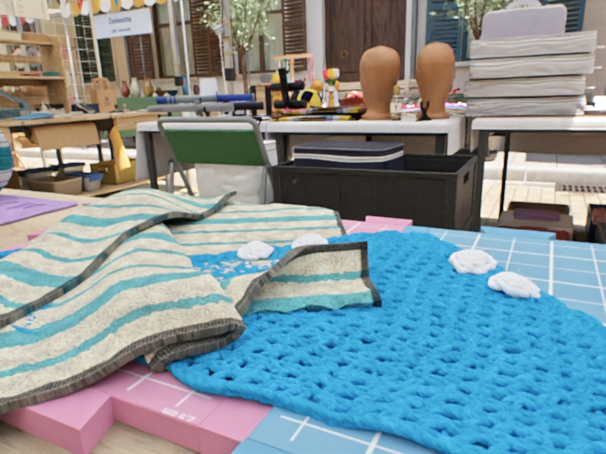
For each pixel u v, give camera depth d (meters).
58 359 0.206
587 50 1.663
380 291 0.267
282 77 2.401
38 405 0.185
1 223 0.502
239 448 0.156
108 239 0.343
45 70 3.923
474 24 4.689
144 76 8.360
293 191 1.591
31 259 0.317
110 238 0.343
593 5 5.460
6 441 0.184
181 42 8.412
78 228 0.379
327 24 7.019
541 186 4.233
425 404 0.168
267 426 0.166
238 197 1.860
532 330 0.215
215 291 0.233
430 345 0.210
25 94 3.931
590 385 0.178
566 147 2.905
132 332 0.205
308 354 0.200
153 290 0.232
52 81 3.920
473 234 0.377
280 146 2.100
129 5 6.291
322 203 1.553
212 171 1.876
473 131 1.900
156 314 0.214
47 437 0.182
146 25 6.291
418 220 1.421
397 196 1.431
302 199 1.584
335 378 0.186
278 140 2.097
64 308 0.255
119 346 0.200
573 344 0.205
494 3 4.697
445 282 0.279
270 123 2.073
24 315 0.252
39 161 7.155
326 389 0.180
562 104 1.768
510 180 4.498
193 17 7.897
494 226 3.074
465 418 0.161
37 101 4.028
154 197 0.437
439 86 1.835
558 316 0.229
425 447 0.154
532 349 0.202
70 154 7.239
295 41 7.169
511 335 0.213
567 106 1.759
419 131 1.786
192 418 0.174
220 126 2.191
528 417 0.161
